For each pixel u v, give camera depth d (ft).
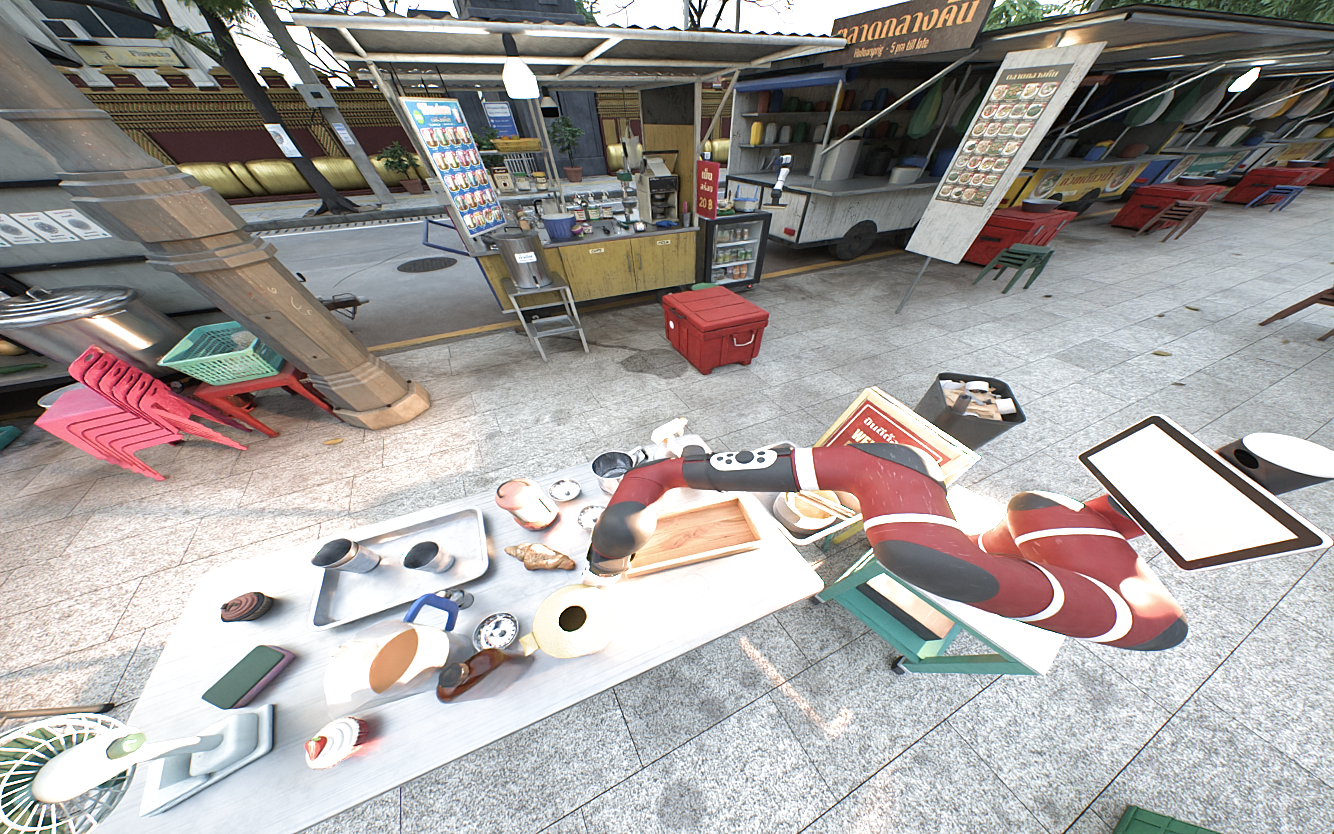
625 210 9.547
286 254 16.548
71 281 6.032
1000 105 6.946
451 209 7.240
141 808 1.669
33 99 3.289
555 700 2.015
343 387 6.284
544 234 9.118
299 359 5.719
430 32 3.913
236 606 2.276
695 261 11.116
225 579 2.582
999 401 5.091
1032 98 6.545
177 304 6.734
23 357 7.443
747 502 3.017
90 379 4.956
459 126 5.910
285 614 2.391
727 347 7.764
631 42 4.655
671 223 9.324
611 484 2.888
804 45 4.706
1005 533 2.476
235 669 2.077
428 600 1.983
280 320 5.206
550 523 2.841
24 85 3.229
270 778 1.794
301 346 5.574
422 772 1.802
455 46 4.440
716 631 2.270
